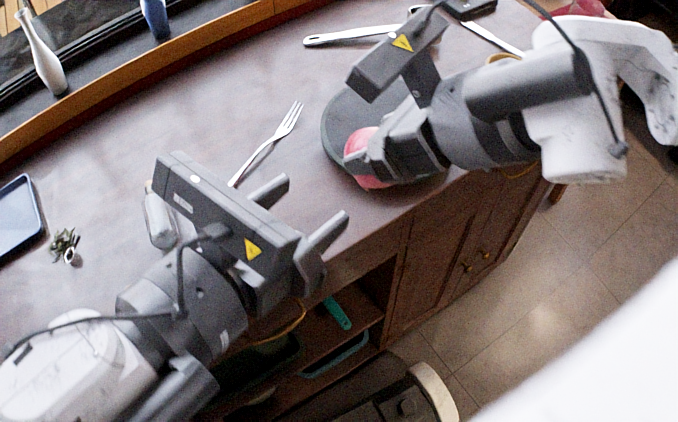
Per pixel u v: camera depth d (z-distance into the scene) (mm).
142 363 314
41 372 270
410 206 657
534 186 1037
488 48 822
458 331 1410
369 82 385
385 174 465
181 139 732
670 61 295
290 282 418
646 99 350
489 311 1437
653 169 1692
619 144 289
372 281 1004
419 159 446
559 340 1371
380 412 1118
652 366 61
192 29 776
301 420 1290
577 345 1358
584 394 64
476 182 769
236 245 328
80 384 269
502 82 320
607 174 309
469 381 1328
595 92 278
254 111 755
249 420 1211
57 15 866
